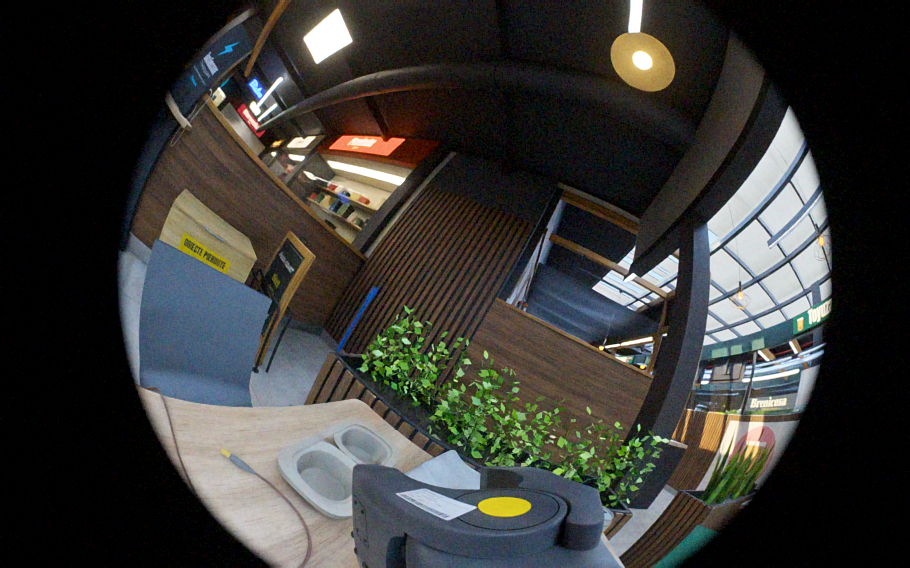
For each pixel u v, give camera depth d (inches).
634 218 84.98
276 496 2.61
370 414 15.45
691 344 25.85
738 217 63.02
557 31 34.69
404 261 90.09
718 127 20.75
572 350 67.54
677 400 22.68
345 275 86.51
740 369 51.19
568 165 86.49
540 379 65.57
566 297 148.39
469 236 90.08
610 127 58.04
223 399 8.65
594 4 18.78
